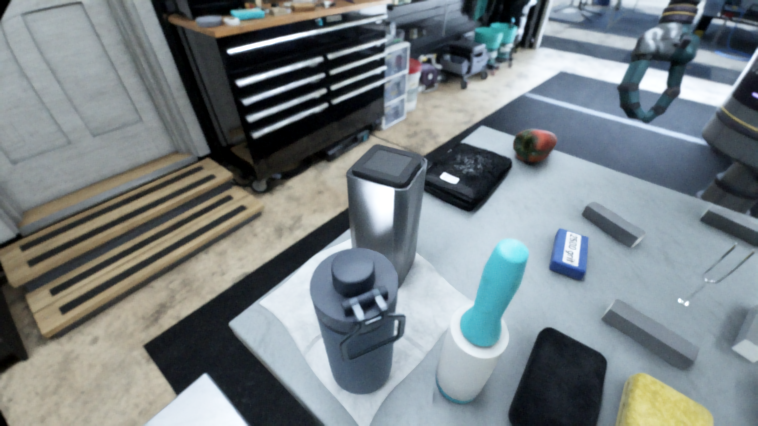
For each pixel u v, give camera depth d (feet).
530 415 1.045
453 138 8.535
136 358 4.063
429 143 8.329
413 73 8.895
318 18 5.568
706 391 1.219
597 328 1.406
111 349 4.138
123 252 4.980
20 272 4.299
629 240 1.764
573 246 1.670
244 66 4.915
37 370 3.902
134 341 4.227
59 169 5.217
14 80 4.405
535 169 2.335
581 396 1.088
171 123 6.069
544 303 1.495
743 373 1.271
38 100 4.708
